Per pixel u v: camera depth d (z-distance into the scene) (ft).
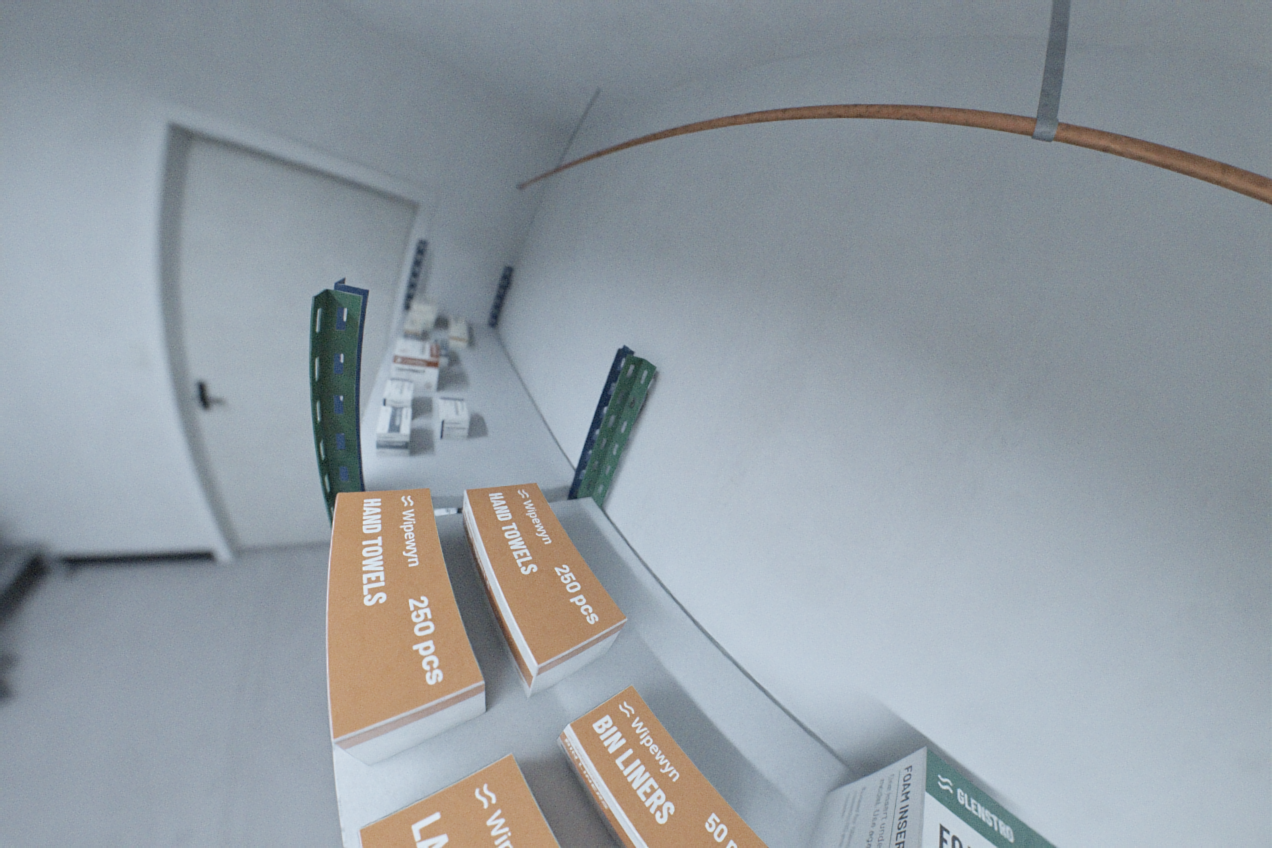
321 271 2.227
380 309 3.034
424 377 1.824
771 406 1.235
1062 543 0.487
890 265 0.950
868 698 0.755
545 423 2.591
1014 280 0.654
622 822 0.334
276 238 1.654
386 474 1.087
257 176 1.228
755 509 1.224
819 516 1.046
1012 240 0.650
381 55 1.465
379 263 2.780
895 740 0.635
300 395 2.463
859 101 1.003
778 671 1.015
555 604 0.784
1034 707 0.390
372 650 0.367
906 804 0.319
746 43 1.279
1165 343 0.324
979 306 0.737
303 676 1.512
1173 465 0.290
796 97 1.233
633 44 1.535
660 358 1.684
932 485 0.800
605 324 2.086
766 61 1.376
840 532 0.983
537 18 1.336
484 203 3.322
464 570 0.949
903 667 0.714
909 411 0.883
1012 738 0.393
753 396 1.294
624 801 0.367
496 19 1.336
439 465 1.372
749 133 1.429
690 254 1.623
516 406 2.438
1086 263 0.486
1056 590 0.465
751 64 1.450
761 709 0.878
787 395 1.194
